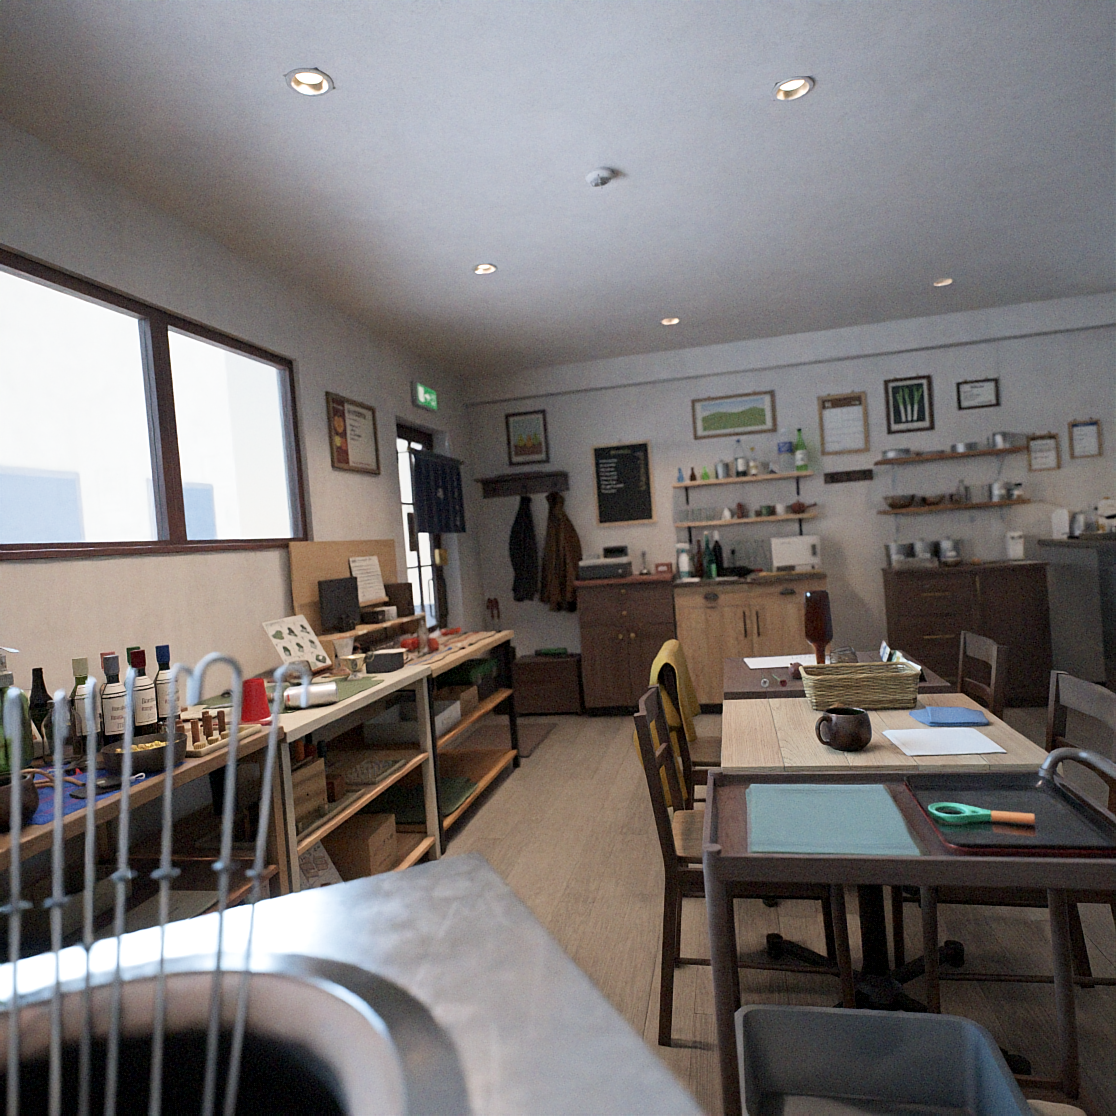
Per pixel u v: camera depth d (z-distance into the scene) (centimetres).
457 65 204.3
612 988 213.2
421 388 485.0
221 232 294.4
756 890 181.3
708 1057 182.7
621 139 248.6
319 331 373.2
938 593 476.8
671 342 517.5
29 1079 61.7
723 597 508.8
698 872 184.0
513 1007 64.1
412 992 67.5
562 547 559.9
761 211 314.2
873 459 526.2
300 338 355.6
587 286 389.4
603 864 293.8
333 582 347.3
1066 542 464.4
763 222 325.7
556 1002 64.3
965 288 447.8
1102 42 218.8
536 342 489.8
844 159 275.1
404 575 448.9
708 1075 176.8
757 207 309.9
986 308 496.6
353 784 271.4
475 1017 63.2
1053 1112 141.0
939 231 353.4
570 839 320.7
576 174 269.7
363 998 60.4
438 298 389.8
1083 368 497.5
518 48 199.4
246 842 218.8
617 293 404.3
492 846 320.3
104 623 233.7
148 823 245.1
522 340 482.4
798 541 509.6
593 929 246.0
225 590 289.9
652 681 263.6
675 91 224.2
